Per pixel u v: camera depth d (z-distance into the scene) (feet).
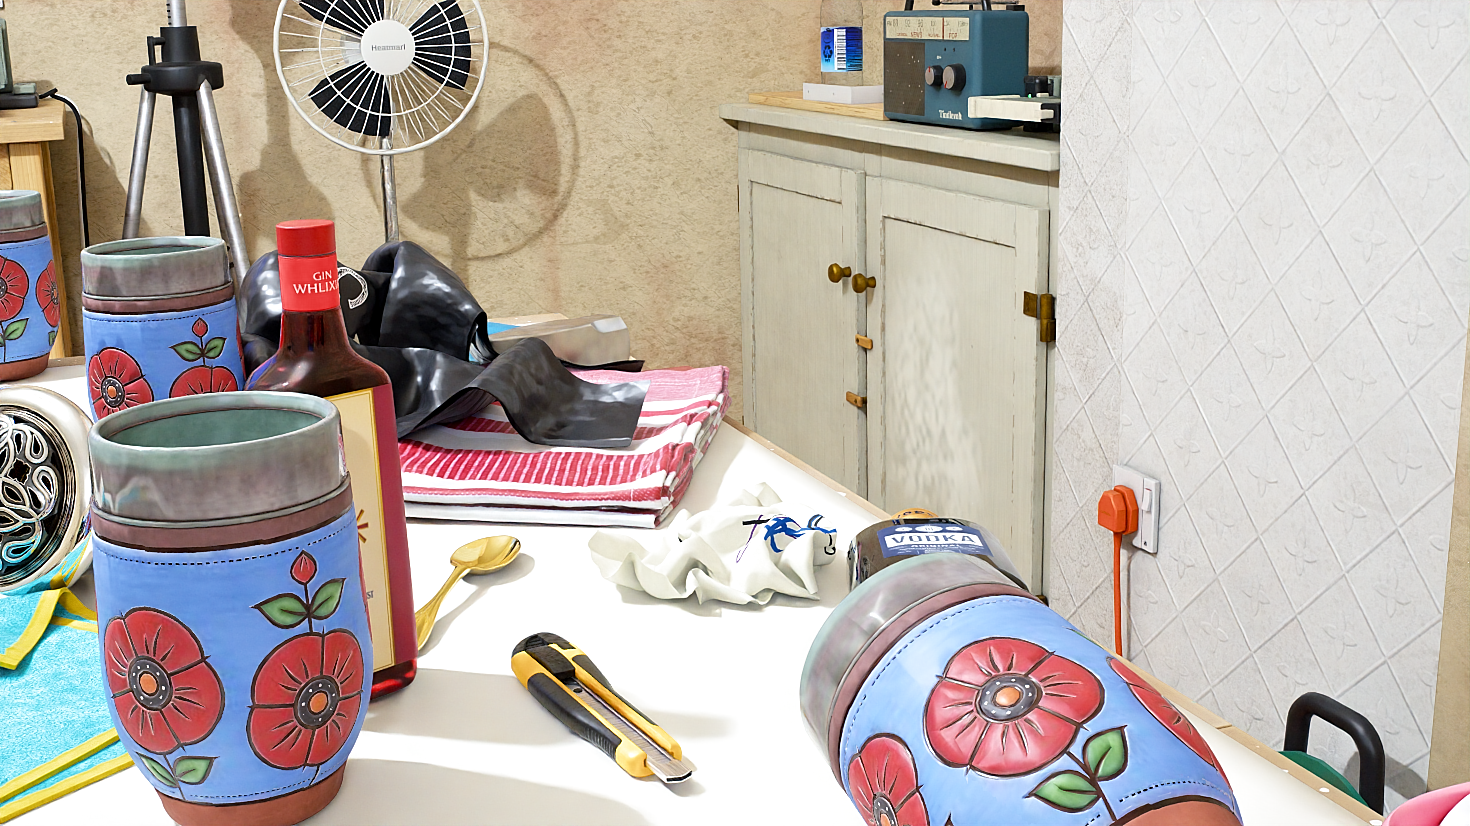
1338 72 5.177
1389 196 5.031
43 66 8.742
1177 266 6.072
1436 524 4.995
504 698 2.048
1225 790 1.343
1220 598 6.045
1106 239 6.482
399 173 9.535
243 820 1.693
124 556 1.604
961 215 7.564
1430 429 4.977
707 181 10.211
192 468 1.573
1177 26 5.913
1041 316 7.025
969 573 1.554
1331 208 5.276
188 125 8.086
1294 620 5.666
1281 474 5.650
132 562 1.600
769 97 9.828
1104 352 6.581
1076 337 6.760
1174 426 6.197
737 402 10.608
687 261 10.279
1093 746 1.316
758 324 10.094
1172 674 6.379
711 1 9.970
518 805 1.774
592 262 10.063
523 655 2.101
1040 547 7.318
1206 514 6.070
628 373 3.393
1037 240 6.983
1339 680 5.481
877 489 8.723
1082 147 6.567
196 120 8.112
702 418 3.065
